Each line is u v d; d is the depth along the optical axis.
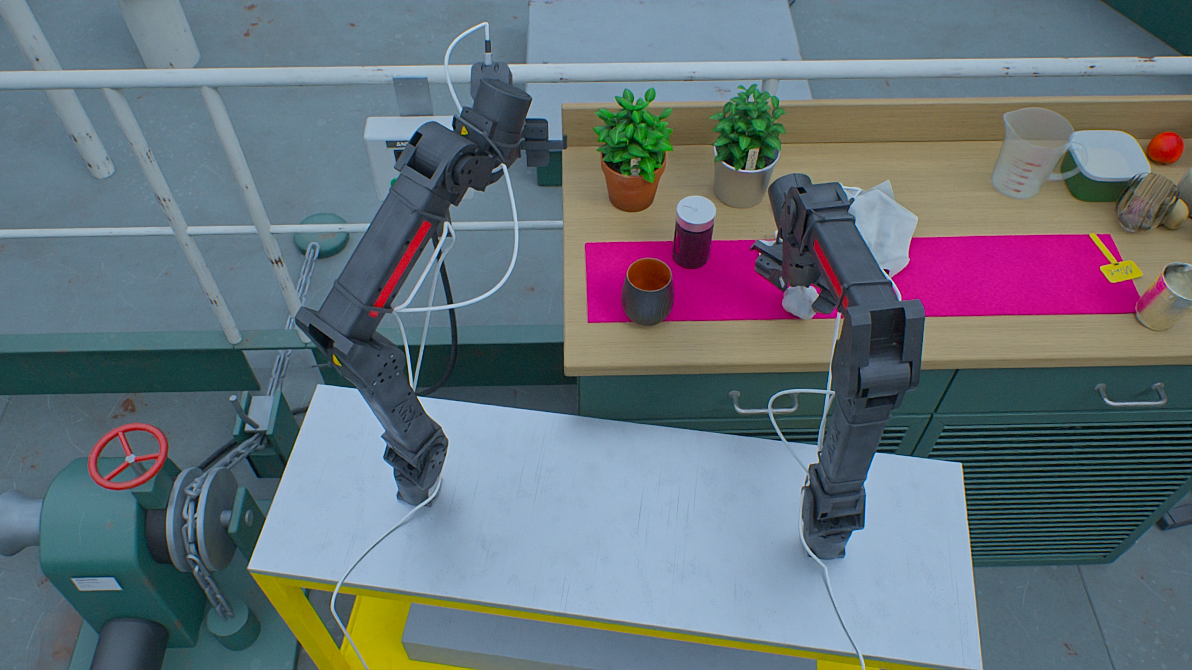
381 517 1.390
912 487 1.423
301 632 1.541
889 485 1.425
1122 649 2.018
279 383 2.269
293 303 2.119
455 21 3.352
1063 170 1.668
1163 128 1.716
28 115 3.042
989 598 2.085
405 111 1.686
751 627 1.294
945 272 1.535
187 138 2.978
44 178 2.868
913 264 1.545
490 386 2.417
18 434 2.326
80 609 1.835
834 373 1.115
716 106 1.651
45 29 3.317
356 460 1.448
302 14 3.374
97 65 3.197
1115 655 2.010
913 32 3.325
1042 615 2.062
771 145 1.486
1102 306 1.494
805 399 1.544
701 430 1.624
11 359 2.273
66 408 2.372
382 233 1.034
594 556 1.355
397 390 1.174
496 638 1.703
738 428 1.612
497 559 1.352
